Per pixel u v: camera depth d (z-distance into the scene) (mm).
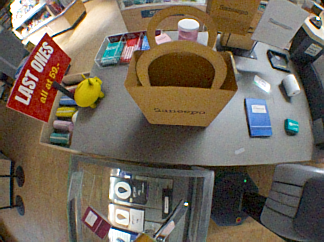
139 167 424
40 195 1275
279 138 386
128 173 812
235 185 923
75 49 1997
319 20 231
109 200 1214
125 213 551
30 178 1363
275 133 394
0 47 656
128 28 1654
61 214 1185
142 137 443
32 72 308
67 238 1079
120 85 511
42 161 1419
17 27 1576
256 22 356
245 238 938
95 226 353
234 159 391
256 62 486
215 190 934
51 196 1263
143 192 576
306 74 389
